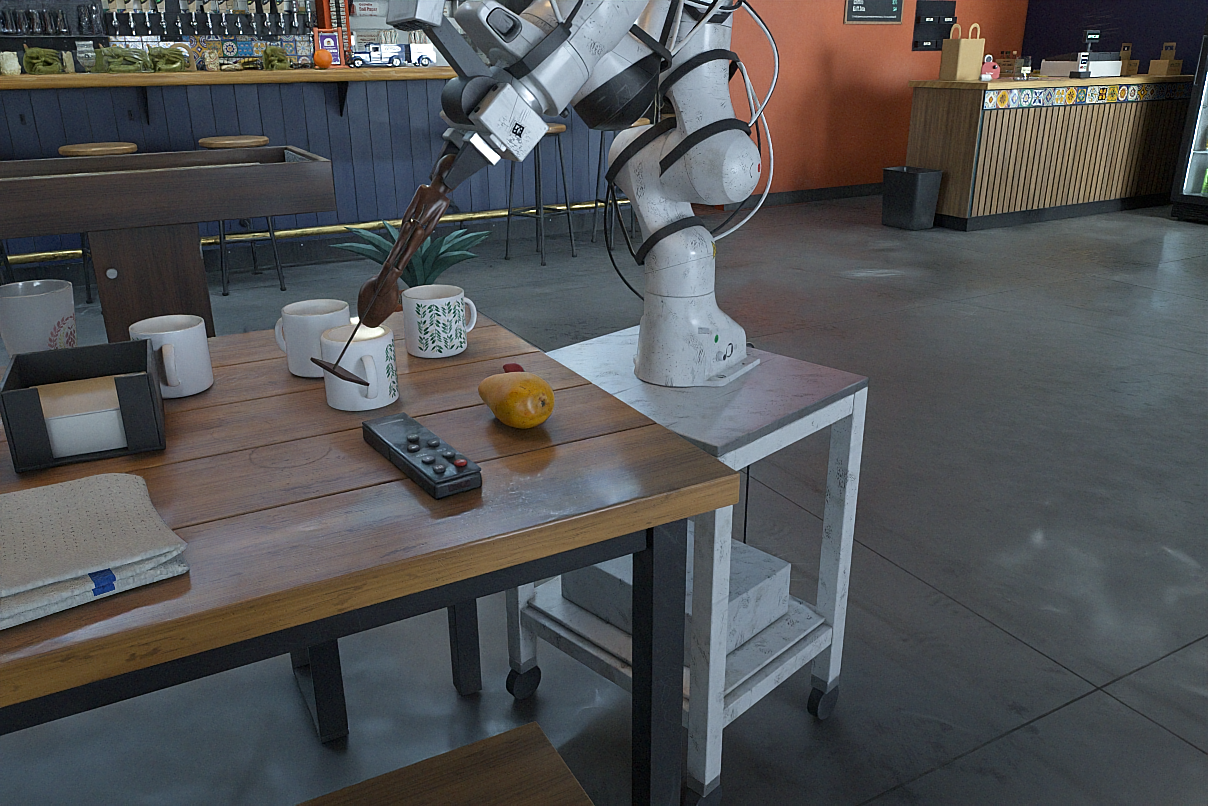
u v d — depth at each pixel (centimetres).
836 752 163.7
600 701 177.1
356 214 558.4
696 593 134.6
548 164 607.8
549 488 92.9
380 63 553.0
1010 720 171.0
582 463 98.4
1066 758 161.8
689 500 93.7
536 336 403.1
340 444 103.8
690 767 145.7
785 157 722.2
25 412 96.0
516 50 85.1
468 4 84.8
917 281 490.6
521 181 602.4
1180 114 689.5
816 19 697.2
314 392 119.7
